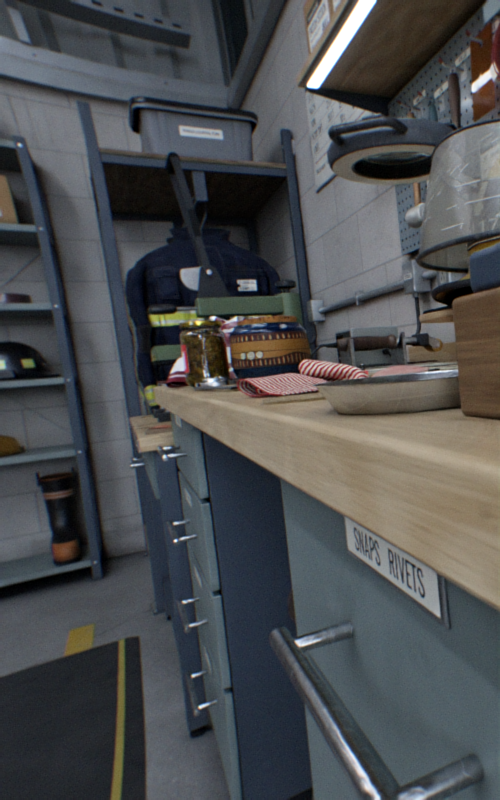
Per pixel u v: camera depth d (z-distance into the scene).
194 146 2.554
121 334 2.347
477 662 0.232
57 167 3.099
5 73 2.980
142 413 3.308
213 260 2.572
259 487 1.156
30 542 3.106
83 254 3.155
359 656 0.365
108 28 3.163
